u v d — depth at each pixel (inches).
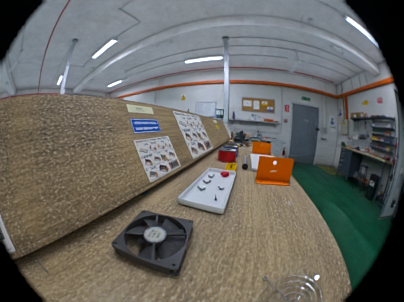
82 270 3.54
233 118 167.56
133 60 131.25
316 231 6.87
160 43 87.36
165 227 9.03
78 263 3.87
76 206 7.22
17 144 3.14
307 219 8.90
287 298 2.42
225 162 30.70
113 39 75.71
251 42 88.77
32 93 85.61
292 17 37.84
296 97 133.39
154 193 15.38
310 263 4.12
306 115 131.69
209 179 20.30
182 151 25.93
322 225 7.22
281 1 28.04
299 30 41.55
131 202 12.81
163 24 71.47
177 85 196.17
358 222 20.38
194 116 39.95
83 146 9.71
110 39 76.08
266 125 158.56
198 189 16.90
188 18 65.58
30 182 3.94
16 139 3.04
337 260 2.68
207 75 177.73
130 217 10.36
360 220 20.22
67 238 5.33
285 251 6.18
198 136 36.34
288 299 2.31
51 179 5.93
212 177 20.86
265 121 148.87
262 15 49.01
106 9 36.96
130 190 12.96
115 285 3.66
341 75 67.56
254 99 158.37
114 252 6.13
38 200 4.20
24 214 2.42
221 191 16.42
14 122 2.73
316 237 6.21
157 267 5.39
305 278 3.17
